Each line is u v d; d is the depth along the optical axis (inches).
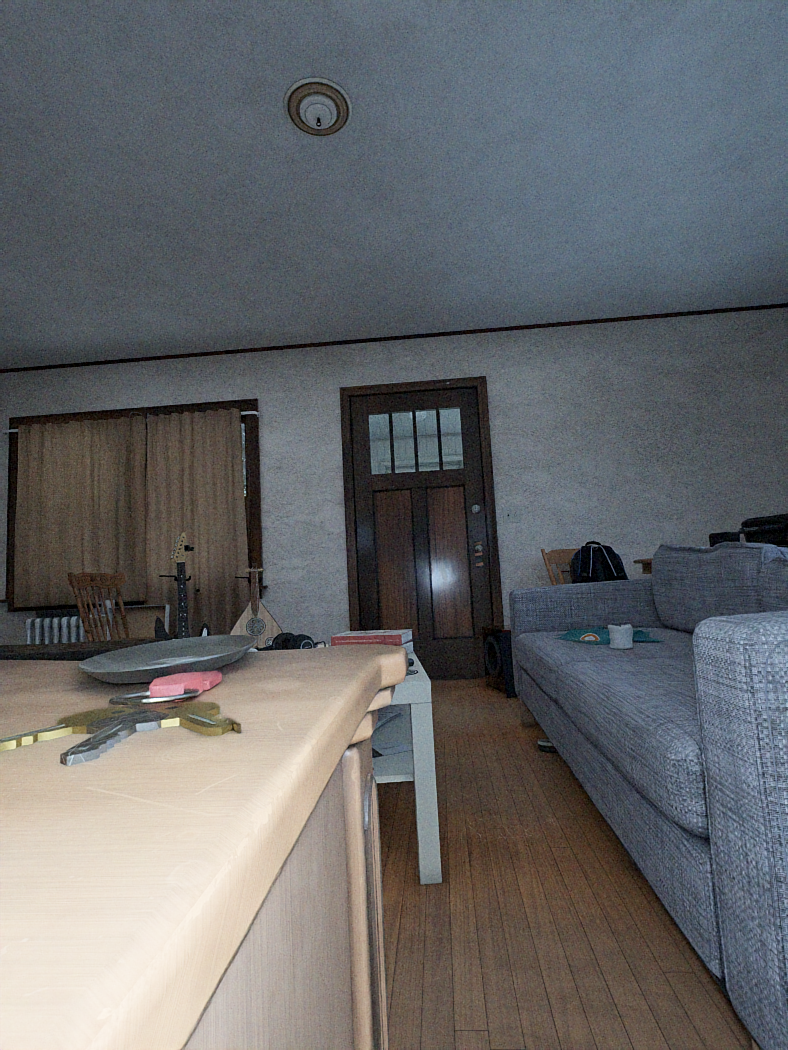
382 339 152.92
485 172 92.49
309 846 7.89
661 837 34.02
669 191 99.63
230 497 148.86
